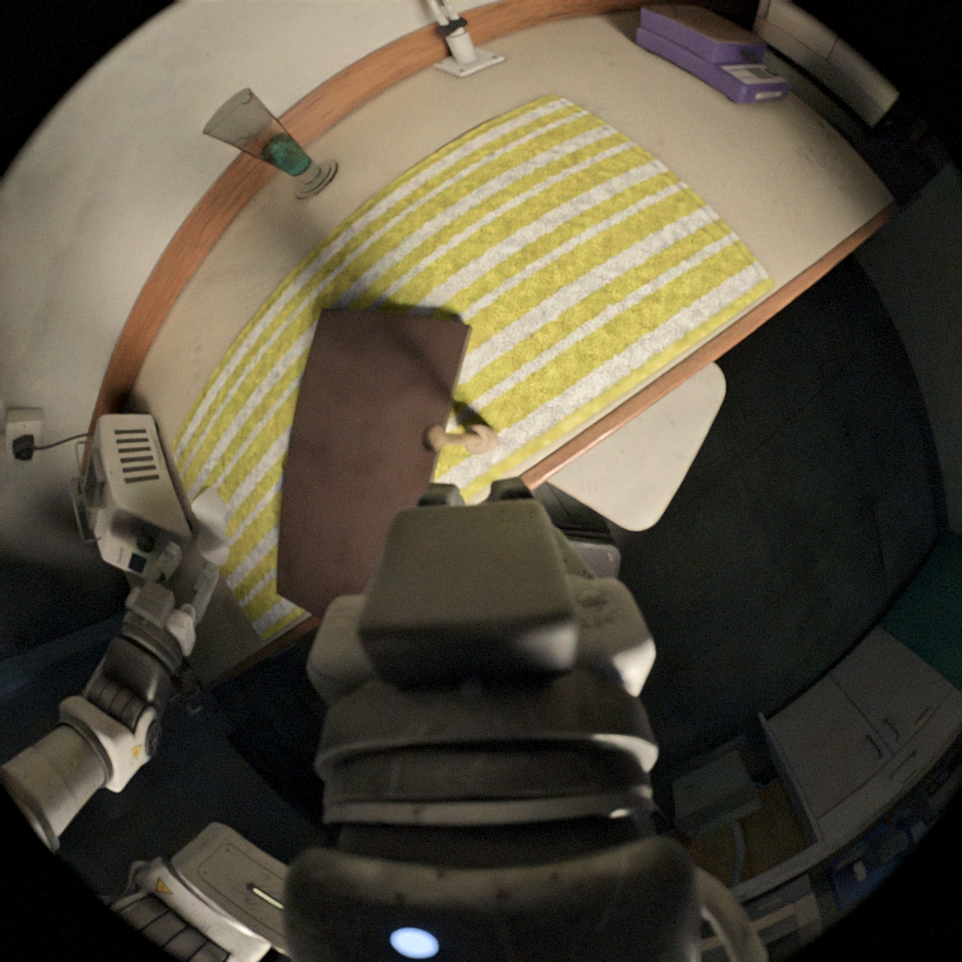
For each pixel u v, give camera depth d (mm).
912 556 740
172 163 176
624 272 233
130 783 742
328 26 115
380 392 267
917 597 600
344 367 273
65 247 126
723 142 184
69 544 491
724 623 1038
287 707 1592
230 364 330
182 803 1019
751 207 194
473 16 159
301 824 1655
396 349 261
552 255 244
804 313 844
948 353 358
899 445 751
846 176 134
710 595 1045
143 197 183
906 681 417
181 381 363
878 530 818
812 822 337
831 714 660
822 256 182
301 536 300
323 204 289
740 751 998
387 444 270
